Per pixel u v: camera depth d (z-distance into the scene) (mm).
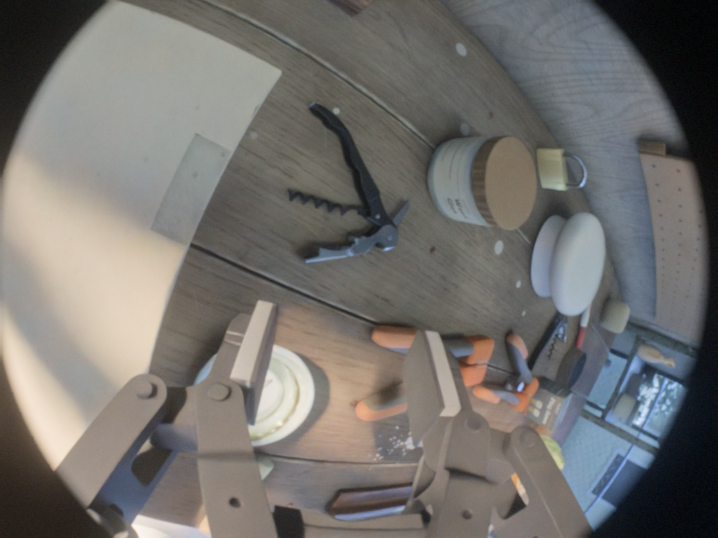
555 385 456
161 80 117
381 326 280
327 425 290
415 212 278
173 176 133
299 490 296
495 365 397
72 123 99
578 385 651
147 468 60
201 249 214
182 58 119
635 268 523
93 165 112
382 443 332
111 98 107
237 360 82
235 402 69
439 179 259
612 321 566
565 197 401
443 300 317
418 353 110
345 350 278
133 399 59
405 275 288
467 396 93
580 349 576
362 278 269
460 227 306
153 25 104
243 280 225
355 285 267
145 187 128
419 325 310
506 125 311
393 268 280
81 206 113
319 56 209
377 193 241
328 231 246
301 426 276
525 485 62
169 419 63
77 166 107
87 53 90
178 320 208
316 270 249
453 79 267
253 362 83
